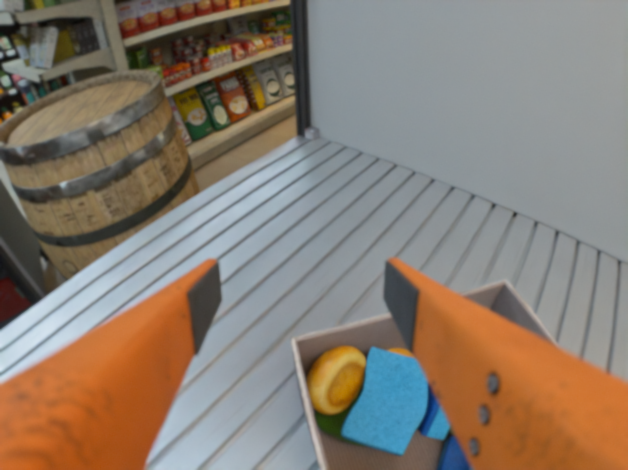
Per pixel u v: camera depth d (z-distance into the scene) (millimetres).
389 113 769
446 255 608
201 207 730
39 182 804
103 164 862
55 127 885
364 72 748
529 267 579
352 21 690
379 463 354
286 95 2750
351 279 572
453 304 74
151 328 62
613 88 447
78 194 856
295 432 400
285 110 2739
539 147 591
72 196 852
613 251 582
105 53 1406
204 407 411
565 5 429
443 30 585
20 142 832
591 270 564
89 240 939
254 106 2543
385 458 358
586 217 592
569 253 600
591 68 455
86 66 1356
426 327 81
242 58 2216
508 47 528
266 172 818
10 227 1157
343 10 686
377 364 348
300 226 672
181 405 411
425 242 634
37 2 1079
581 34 437
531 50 505
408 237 644
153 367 60
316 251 622
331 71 802
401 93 721
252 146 2448
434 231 655
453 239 638
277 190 762
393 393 326
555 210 632
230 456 365
